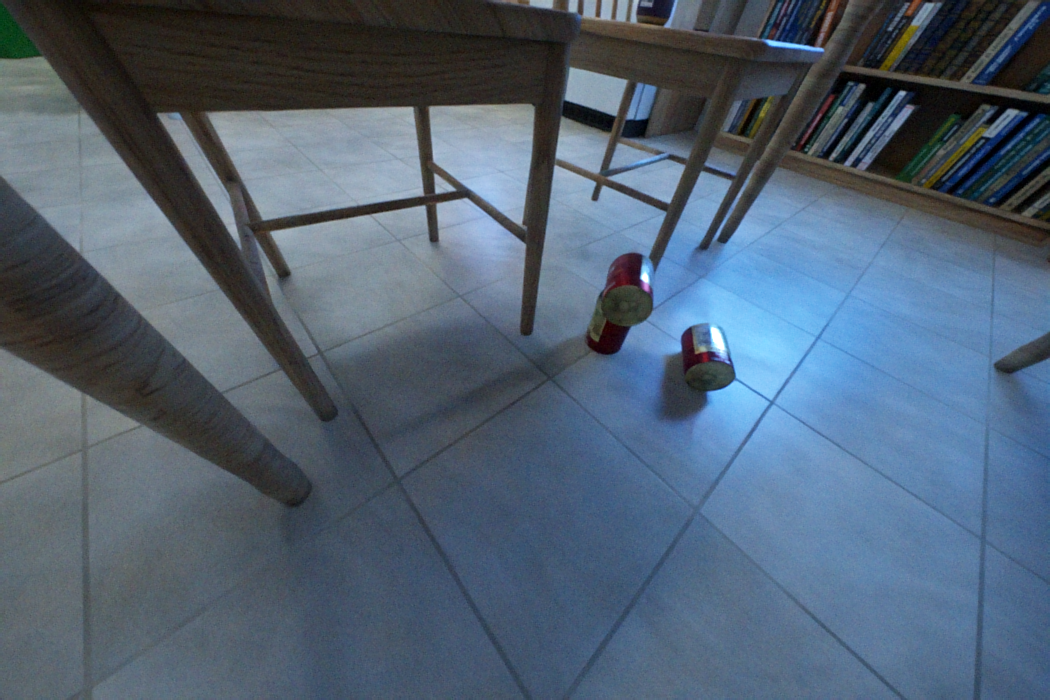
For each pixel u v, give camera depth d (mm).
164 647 309
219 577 348
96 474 406
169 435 247
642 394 576
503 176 1256
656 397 575
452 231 919
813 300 847
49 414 452
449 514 412
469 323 662
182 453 433
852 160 1550
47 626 311
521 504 429
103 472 408
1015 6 1114
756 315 776
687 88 544
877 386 647
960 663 357
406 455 460
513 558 386
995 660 362
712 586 385
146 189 236
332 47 245
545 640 338
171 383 224
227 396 497
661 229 679
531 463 469
